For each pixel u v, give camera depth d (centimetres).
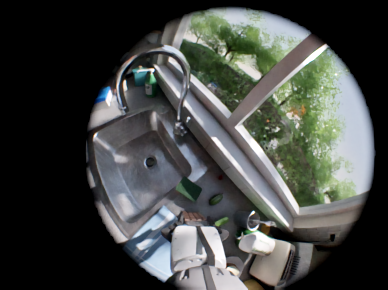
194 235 10.9
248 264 23.1
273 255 22.0
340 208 17.6
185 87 19.6
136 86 28.4
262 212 45.3
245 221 28.2
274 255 21.7
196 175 34.9
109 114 15.2
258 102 24.5
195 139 42.6
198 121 31.0
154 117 36.7
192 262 5.0
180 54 9.6
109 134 16.8
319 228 23.0
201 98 36.3
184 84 18.6
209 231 13.4
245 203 42.6
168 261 11.1
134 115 25.5
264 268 17.6
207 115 35.5
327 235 20.2
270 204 33.9
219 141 32.8
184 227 12.7
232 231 30.9
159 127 39.5
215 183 38.6
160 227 17.1
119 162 23.7
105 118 13.5
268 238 26.8
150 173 34.4
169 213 21.0
